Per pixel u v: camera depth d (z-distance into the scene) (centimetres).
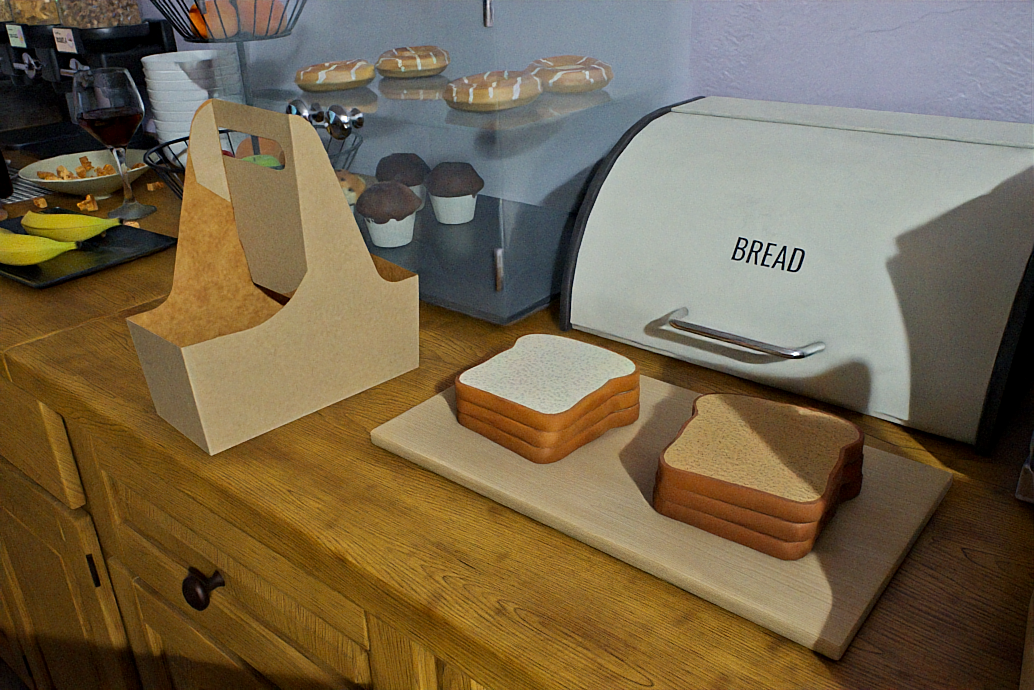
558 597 49.9
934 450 62.5
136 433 69.0
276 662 74.0
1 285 100.4
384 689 62.8
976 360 60.8
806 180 71.6
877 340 64.8
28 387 82.3
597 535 53.2
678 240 75.1
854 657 45.1
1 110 188.0
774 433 55.7
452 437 64.1
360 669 65.4
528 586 50.8
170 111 138.6
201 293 71.2
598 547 53.4
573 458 60.9
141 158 139.9
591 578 51.3
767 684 43.7
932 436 64.2
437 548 54.3
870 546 51.2
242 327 74.6
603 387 62.1
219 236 71.1
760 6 92.3
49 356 82.2
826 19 88.5
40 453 96.7
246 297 74.2
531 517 56.6
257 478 62.1
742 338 67.5
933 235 64.1
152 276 101.5
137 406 72.6
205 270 71.0
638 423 65.0
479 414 63.2
